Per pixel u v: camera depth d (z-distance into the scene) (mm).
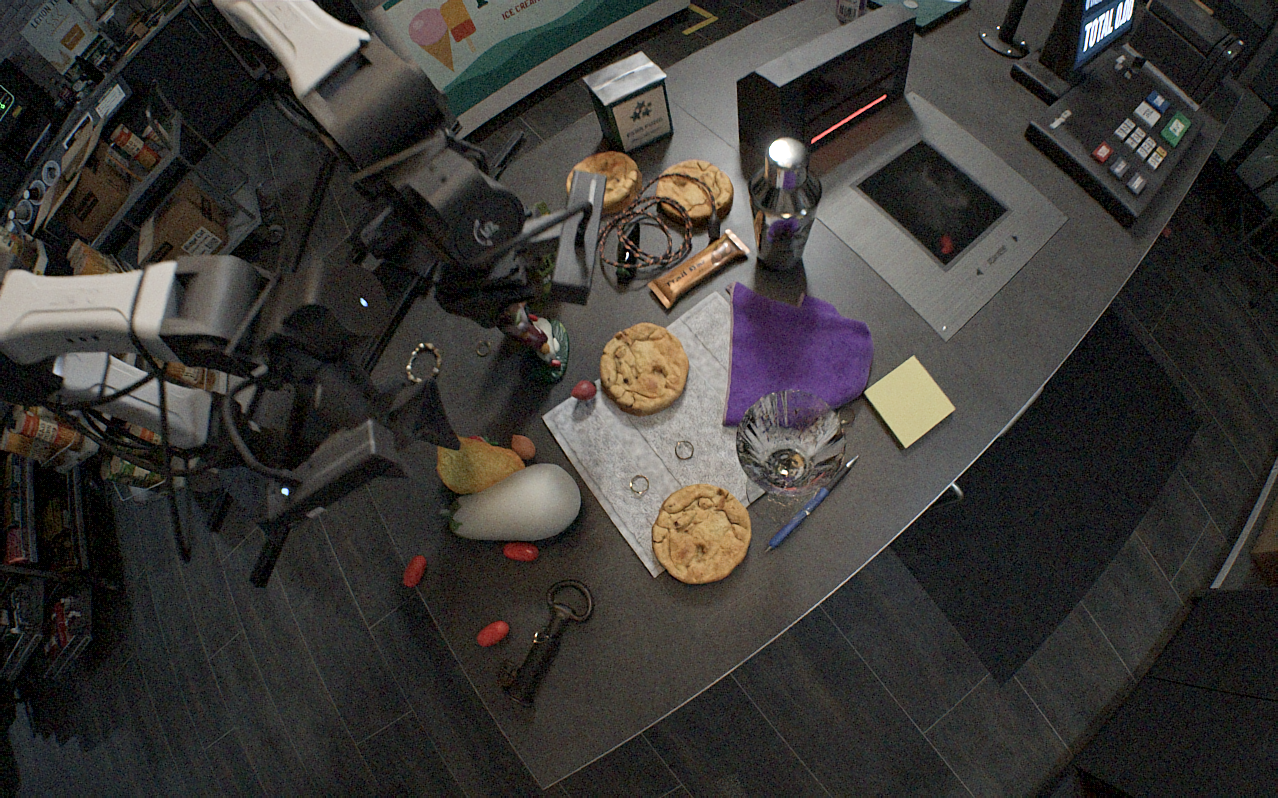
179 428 432
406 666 1404
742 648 486
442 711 1344
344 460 322
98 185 1256
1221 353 1269
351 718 1365
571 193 411
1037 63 639
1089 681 1074
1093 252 554
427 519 580
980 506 1304
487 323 509
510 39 1718
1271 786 367
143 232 1717
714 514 510
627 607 517
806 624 1292
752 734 1216
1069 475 1276
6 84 1303
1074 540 1215
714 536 503
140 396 379
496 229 323
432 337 660
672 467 552
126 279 261
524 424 599
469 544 563
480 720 1323
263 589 1557
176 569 1648
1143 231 550
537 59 1866
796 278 605
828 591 491
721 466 545
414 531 578
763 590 502
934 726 1136
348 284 334
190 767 1346
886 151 648
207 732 1393
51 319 224
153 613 1600
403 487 598
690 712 1260
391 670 1405
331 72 263
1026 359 529
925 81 684
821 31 749
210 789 1308
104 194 1300
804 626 1291
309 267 312
